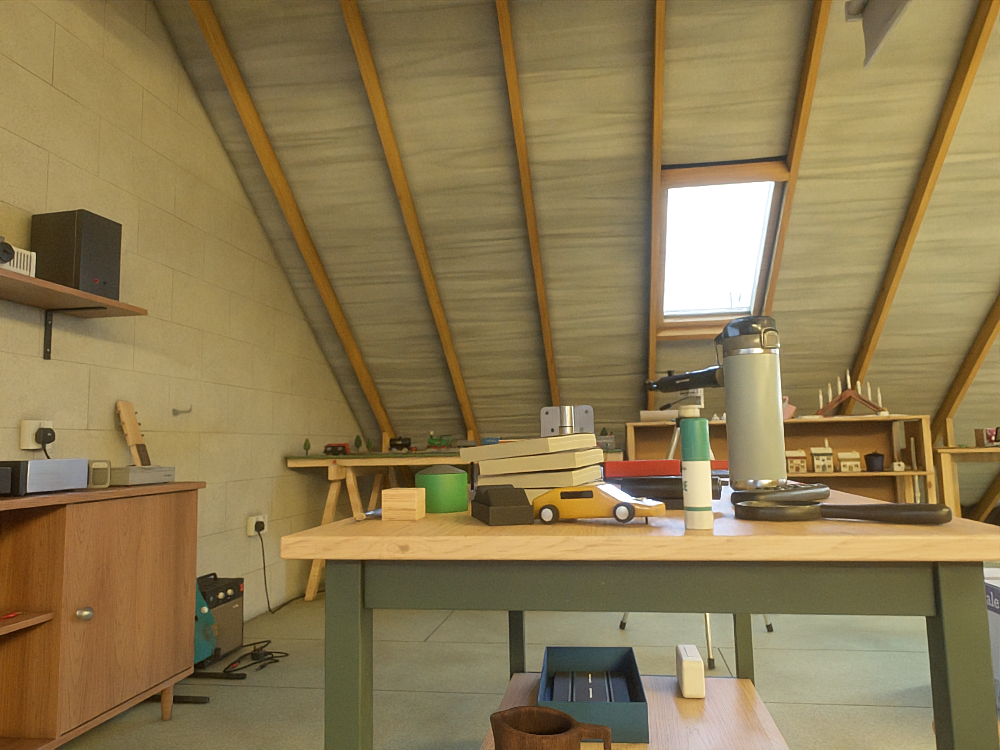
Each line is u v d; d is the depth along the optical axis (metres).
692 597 0.615
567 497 0.688
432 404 4.799
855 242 3.553
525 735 0.894
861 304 3.862
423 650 2.882
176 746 1.995
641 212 3.512
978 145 3.119
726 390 1.061
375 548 0.623
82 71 2.493
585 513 0.679
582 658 1.648
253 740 2.024
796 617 3.285
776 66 2.919
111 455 2.563
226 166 3.417
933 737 1.946
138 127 2.781
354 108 3.194
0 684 1.746
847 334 4.039
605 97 3.073
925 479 3.570
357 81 3.098
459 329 4.233
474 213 3.581
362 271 3.935
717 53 2.895
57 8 2.389
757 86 2.987
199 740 2.033
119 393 2.617
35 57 2.288
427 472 0.841
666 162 3.292
